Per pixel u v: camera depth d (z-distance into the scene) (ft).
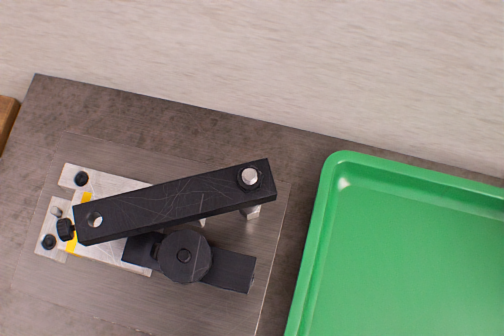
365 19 0.780
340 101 1.067
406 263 1.119
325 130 1.227
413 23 0.754
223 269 0.973
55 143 1.238
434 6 0.701
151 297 1.070
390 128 1.123
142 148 1.229
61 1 0.943
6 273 1.140
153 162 1.162
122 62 1.146
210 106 1.265
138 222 0.899
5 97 1.538
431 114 1.010
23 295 1.124
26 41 1.150
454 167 1.199
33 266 1.093
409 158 1.208
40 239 1.043
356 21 0.792
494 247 1.124
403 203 1.162
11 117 1.547
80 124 1.252
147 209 0.906
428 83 0.904
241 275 0.969
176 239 0.958
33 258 1.098
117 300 1.069
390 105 1.024
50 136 1.244
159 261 0.946
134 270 1.009
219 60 1.032
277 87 1.081
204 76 1.117
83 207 0.909
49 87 1.286
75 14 0.981
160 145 1.230
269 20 0.854
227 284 0.964
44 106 1.270
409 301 1.093
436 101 0.956
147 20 0.946
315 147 1.221
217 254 0.982
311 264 1.056
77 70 1.247
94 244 0.928
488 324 1.070
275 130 1.236
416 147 1.179
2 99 1.536
